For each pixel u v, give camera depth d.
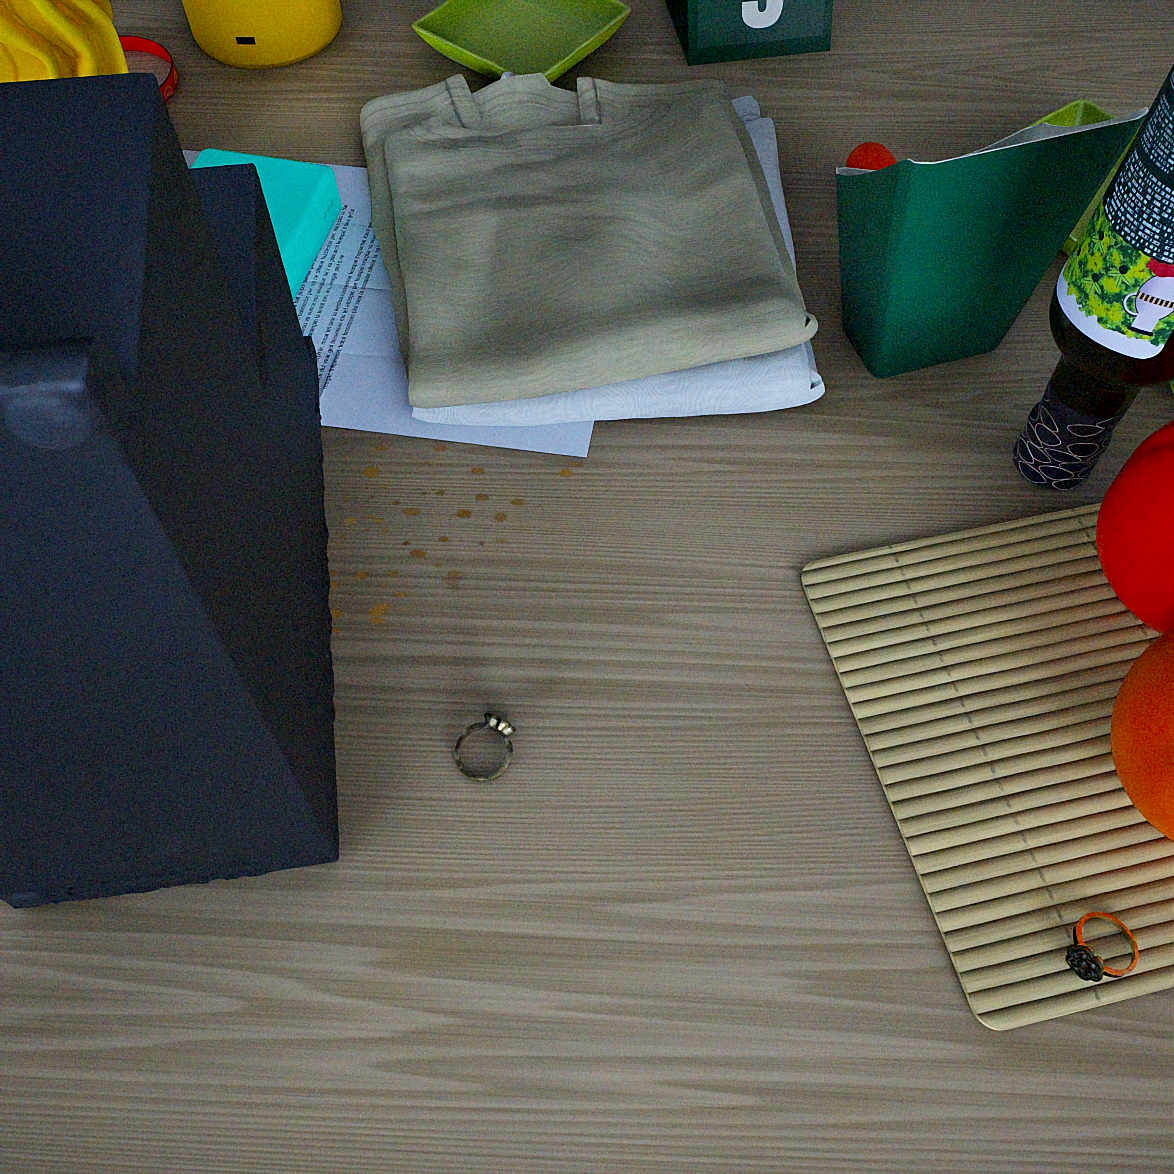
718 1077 0.335
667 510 0.448
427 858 0.372
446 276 0.489
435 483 0.457
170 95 0.598
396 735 0.396
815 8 0.601
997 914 0.358
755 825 0.377
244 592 0.273
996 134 0.575
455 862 0.371
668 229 0.502
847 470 0.458
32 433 0.180
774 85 0.599
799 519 0.445
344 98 0.596
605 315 0.462
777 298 0.463
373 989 0.350
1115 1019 0.343
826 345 0.496
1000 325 0.478
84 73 0.487
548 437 0.468
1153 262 0.349
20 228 0.223
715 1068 0.336
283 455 0.361
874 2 0.640
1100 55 0.611
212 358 0.272
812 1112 0.330
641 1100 0.332
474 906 0.363
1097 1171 0.321
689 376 0.464
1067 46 0.616
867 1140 0.326
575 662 0.411
